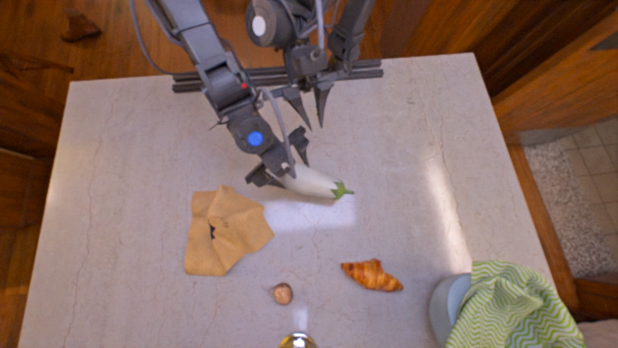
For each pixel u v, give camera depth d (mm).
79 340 527
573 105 1052
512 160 1583
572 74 813
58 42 1803
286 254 581
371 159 650
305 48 350
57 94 1681
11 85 1174
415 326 542
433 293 514
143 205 610
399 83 717
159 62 1764
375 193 625
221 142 659
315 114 686
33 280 559
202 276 565
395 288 533
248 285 561
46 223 595
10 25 1842
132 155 646
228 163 643
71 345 524
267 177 478
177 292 555
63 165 636
